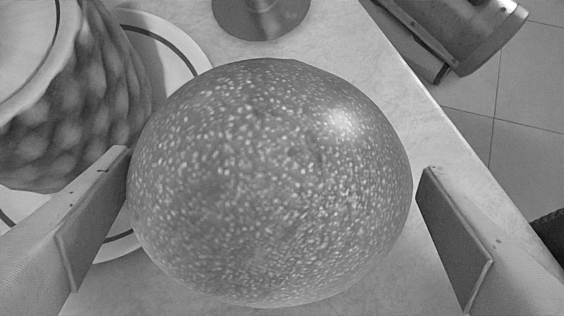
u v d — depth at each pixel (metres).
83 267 0.073
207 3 0.330
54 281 0.064
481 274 0.068
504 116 1.248
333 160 0.072
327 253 0.076
